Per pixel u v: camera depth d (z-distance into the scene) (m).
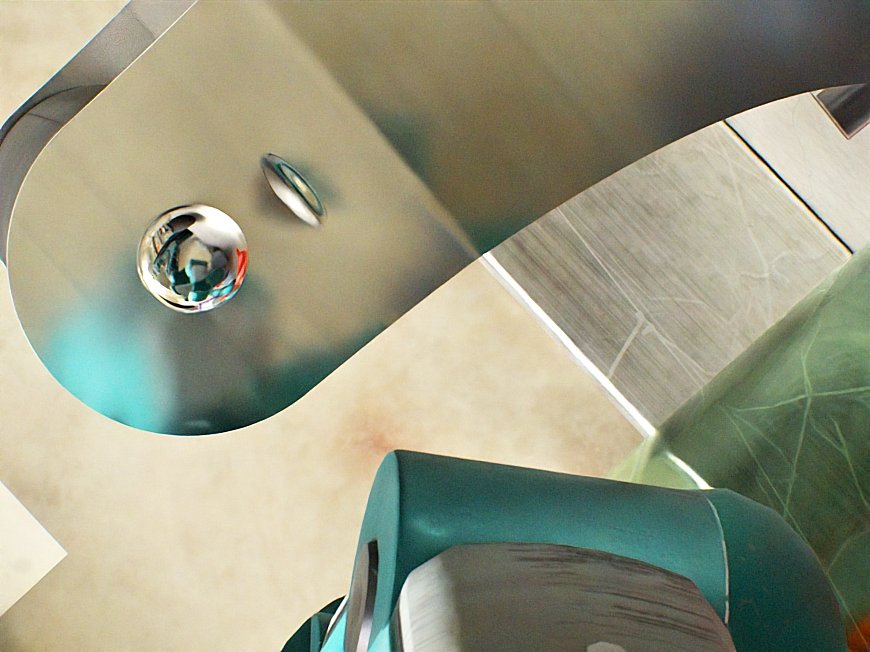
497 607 0.107
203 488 0.405
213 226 0.195
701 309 0.391
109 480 0.407
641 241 0.393
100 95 0.194
